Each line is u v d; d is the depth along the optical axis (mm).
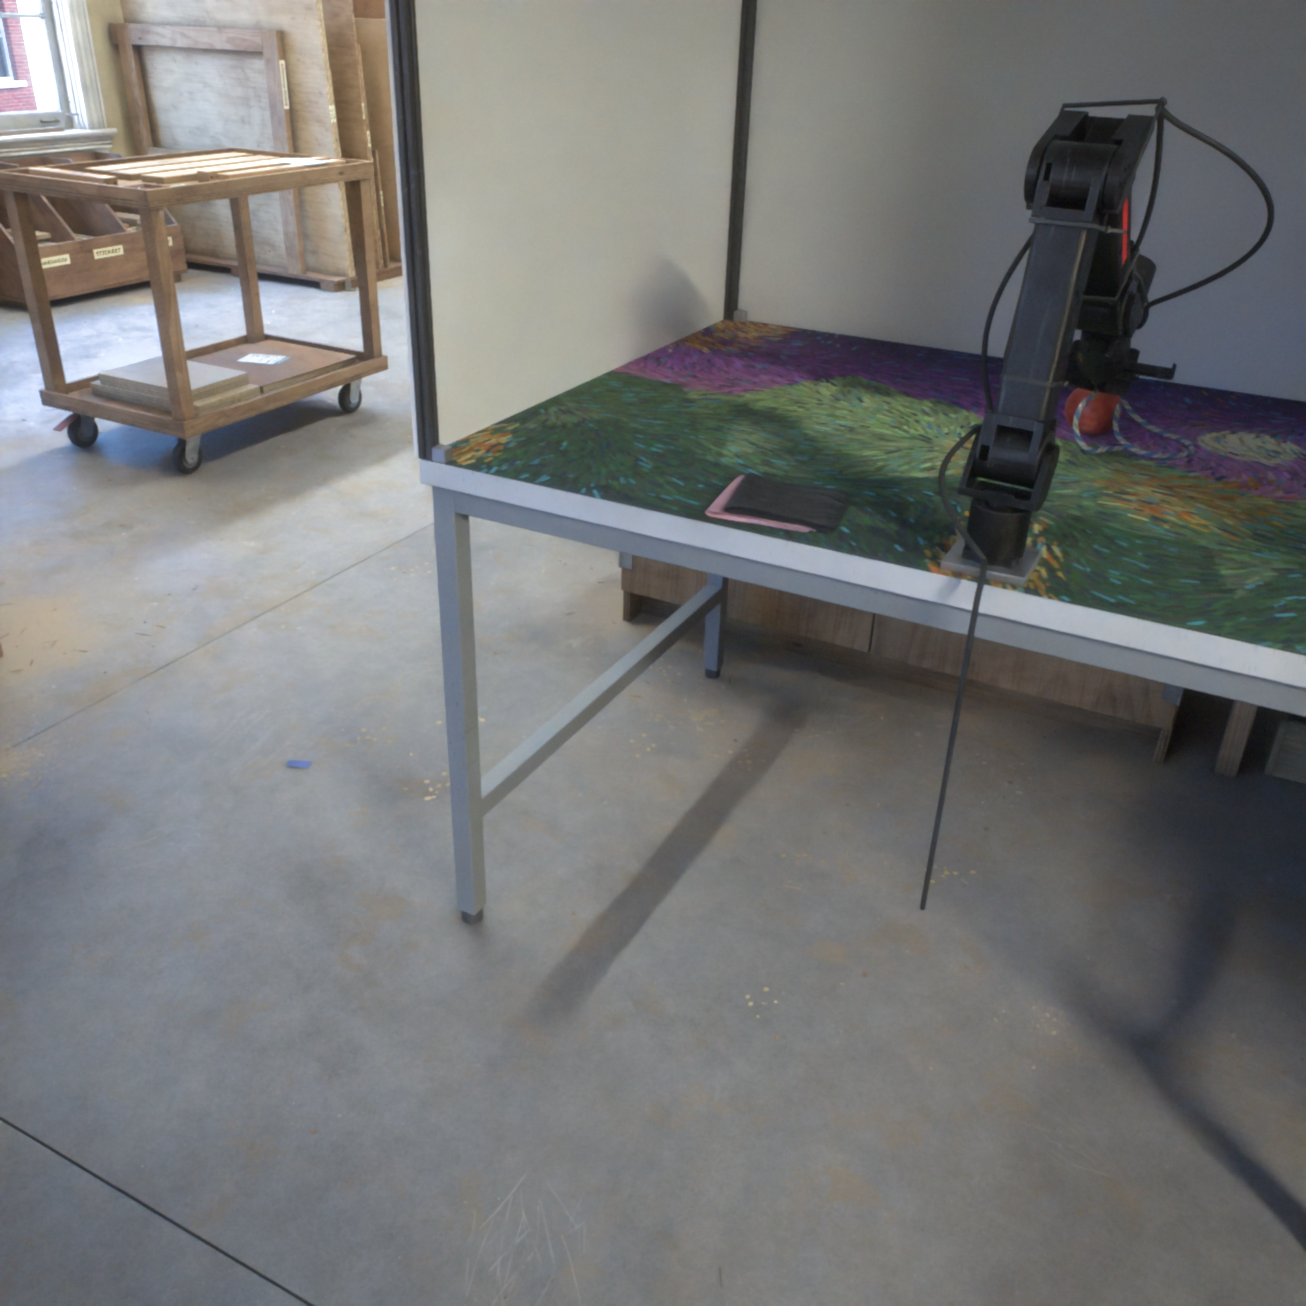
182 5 5516
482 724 2326
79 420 3618
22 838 1970
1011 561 1201
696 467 1476
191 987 1686
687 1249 1351
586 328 1763
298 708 2358
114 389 3598
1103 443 1611
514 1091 1541
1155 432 1662
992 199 1914
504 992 1695
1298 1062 1624
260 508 3278
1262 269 1779
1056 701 2384
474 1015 1655
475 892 1790
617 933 1811
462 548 1533
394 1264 1324
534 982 1714
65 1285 1292
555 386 1724
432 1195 1403
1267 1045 1650
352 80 5549
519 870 1936
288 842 1982
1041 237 1120
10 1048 1579
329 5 5426
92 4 5651
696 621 2326
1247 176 1740
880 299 2064
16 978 1691
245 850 1960
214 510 3255
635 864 1958
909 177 1960
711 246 2076
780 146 2037
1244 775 2247
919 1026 1662
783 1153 1469
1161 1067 1609
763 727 2347
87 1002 1655
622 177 1749
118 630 2625
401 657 2555
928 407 1736
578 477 1432
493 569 2968
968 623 1230
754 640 2664
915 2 1851
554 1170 1438
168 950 1749
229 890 1871
